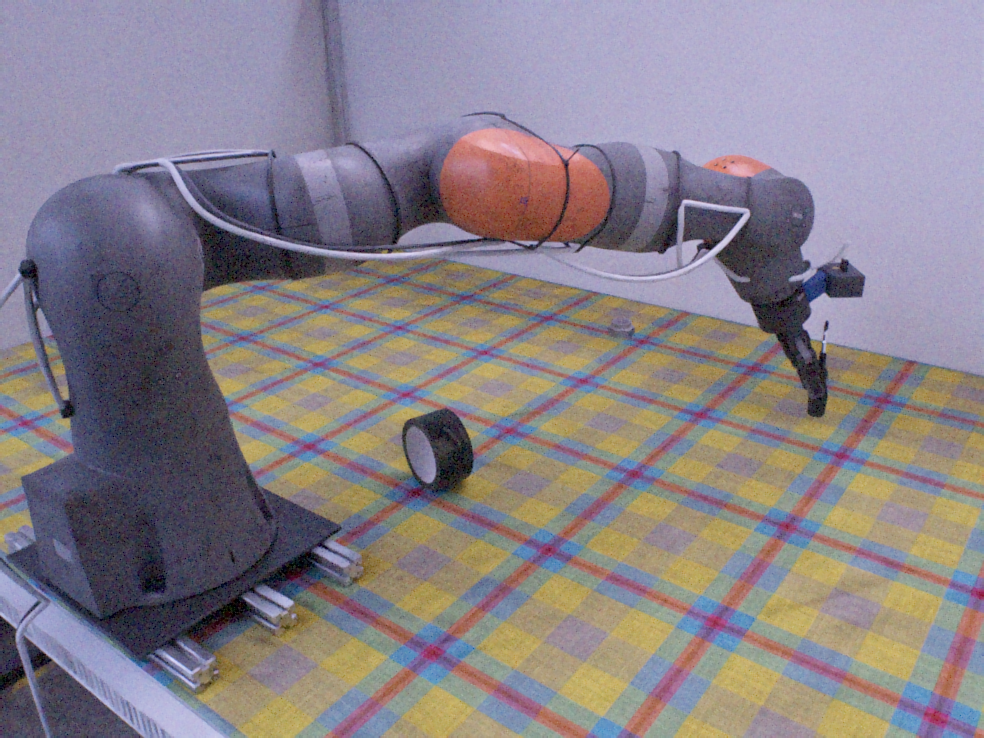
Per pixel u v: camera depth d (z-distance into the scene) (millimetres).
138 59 1787
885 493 1176
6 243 1667
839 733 809
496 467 1261
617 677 879
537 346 1671
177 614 928
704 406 1424
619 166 1009
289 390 1515
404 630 949
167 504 929
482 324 1783
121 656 930
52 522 906
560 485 1213
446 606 984
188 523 942
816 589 997
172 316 841
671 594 995
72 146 1723
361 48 2132
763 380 1509
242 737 820
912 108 1429
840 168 1532
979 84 1360
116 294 803
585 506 1163
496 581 1023
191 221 912
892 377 1509
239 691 873
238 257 935
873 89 1455
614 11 1691
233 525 980
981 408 1396
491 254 1027
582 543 1088
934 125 1418
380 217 923
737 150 1636
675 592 998
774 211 1076
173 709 857
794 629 937
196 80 1904
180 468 927
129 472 910
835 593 990
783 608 969
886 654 900
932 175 1445
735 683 868
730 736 808
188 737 825
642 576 1025
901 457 1262
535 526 1123
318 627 957
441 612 975
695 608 972
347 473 1255
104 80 1741
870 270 1562
